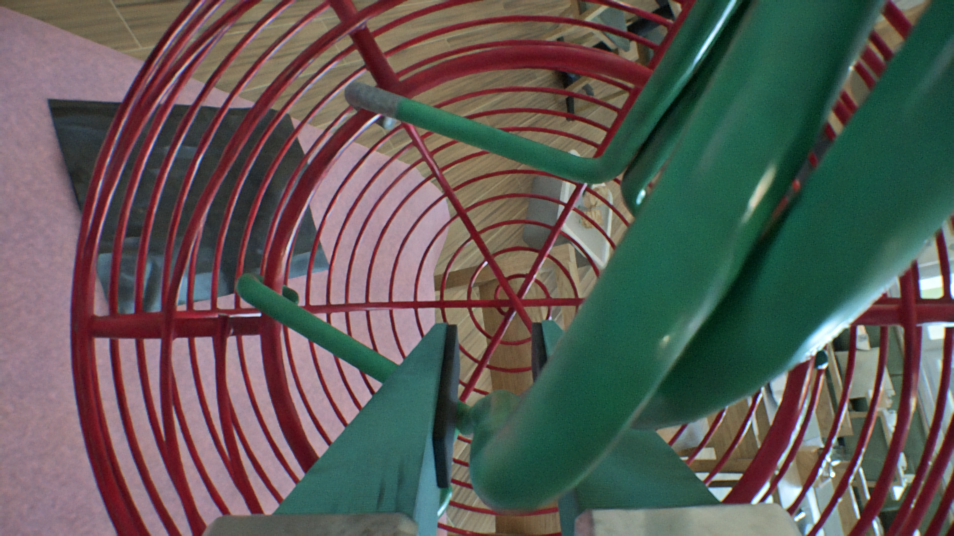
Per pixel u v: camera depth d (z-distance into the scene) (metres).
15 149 0.408
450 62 0.123
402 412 0.078
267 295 0.117
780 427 0.119
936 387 4.346
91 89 0.453
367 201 0.657
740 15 0.071
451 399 0.088
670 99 0.083
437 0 2.209
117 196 0.447
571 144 2.805
